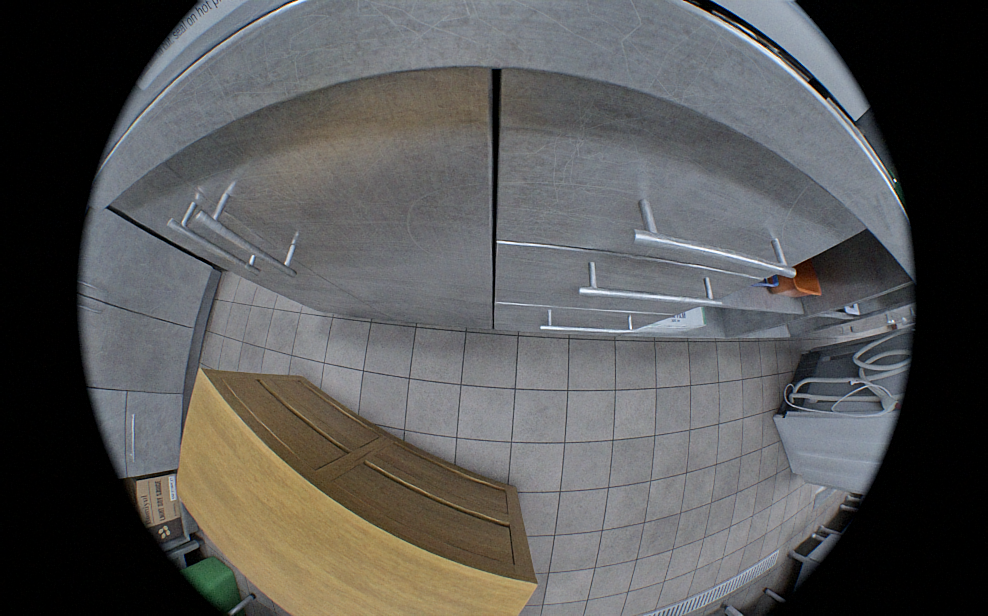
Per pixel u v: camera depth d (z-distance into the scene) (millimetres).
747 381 825
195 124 67
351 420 711
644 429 784
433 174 166
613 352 881
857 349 459
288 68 62
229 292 927
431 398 821
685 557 566
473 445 772
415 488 508
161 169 98
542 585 574
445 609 249
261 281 471
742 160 105
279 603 191
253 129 102
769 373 831
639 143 120
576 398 827
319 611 207
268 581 213
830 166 59
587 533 653
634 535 636
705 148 108
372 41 61
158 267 528
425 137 133
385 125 122
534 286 384
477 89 102
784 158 74
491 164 157
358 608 229
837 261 307
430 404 814
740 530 569
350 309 692
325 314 907
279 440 386
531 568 321
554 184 169
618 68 68
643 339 897
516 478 735
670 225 192
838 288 306
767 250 189
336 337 878
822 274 361
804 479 542
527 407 818
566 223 215
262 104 75
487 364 864
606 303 441
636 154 129
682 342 892
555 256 281
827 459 420
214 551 426
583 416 806
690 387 830
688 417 790
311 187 172
